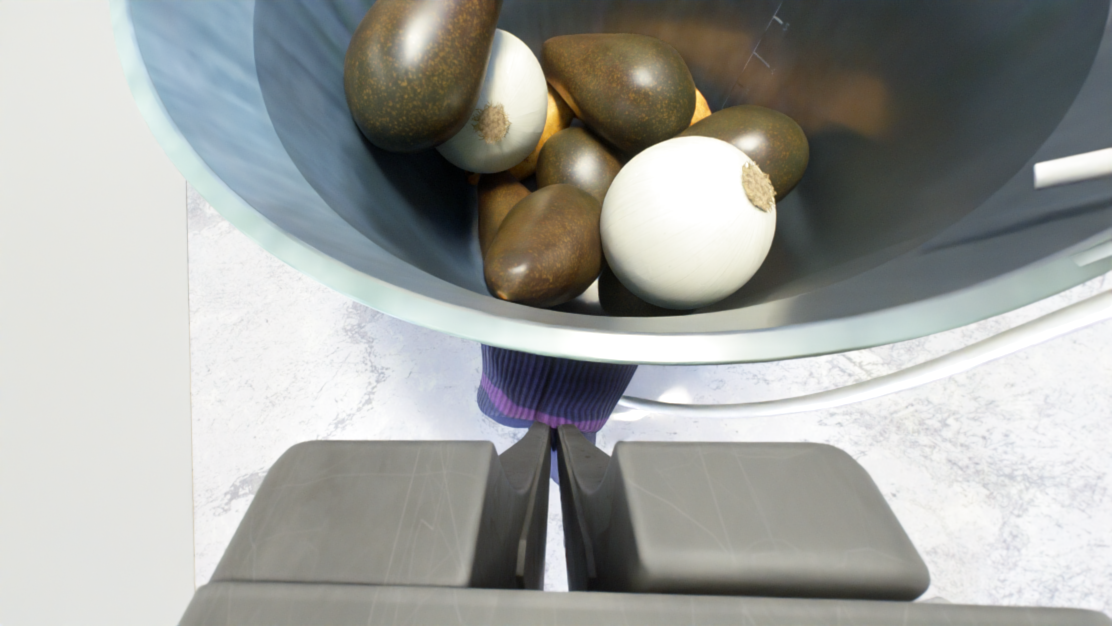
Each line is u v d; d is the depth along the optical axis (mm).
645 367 305
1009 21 146
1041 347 276
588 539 57
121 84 360
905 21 188
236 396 341
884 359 286
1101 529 249
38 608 222
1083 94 110
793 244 227
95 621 244
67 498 246
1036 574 247
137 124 365
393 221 208
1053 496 255
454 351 327
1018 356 277
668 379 301
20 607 215
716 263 174
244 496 319
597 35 264
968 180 127
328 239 103
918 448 271
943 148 153
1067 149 102
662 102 246
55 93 303
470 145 247
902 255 106
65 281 276
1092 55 115
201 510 321
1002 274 71
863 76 210
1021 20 142
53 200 282
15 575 216
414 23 175
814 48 235
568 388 120
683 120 256
